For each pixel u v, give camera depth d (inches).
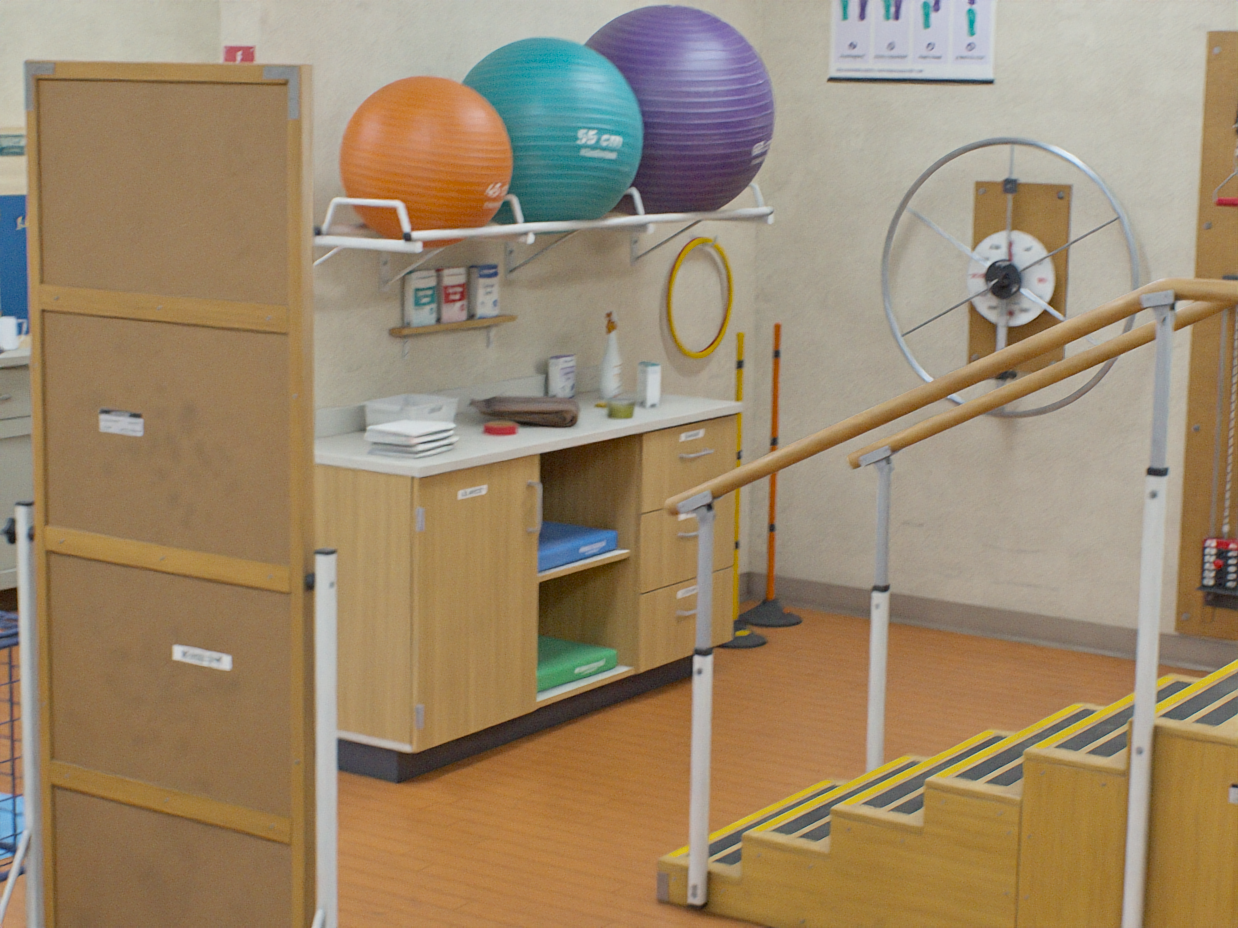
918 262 317.15
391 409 256.60
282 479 151.02
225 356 152.44
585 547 270.90
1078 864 190.10
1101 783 188.12
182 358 154.57
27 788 167.83
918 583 323.08
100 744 163.37
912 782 209.69
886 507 231.84
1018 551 314.22
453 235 242.07
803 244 326.52
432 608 244.36
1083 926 190.53
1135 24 296.48
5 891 167.09
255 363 151.08
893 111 316.46
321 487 247.41
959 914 196.67
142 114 153.88
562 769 253.79
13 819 175.16
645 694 285.18
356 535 245.55
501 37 277.77
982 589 317.84
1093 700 285.99
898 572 324.59
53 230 159.74
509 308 284.51
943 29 310.87
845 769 255.59
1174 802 184.89
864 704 282.34
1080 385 306.47
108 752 163.02
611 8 295.75
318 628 150.63
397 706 245.31
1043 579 312.71
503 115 254.12
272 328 149.52
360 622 246.71
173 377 155.23
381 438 245.43
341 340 259.60
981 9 307.56
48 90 158.38
